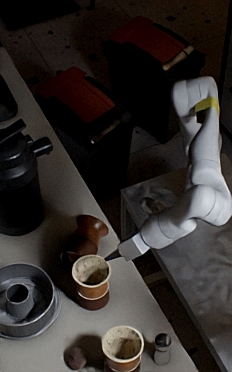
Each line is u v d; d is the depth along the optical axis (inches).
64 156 86.56
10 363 68.89
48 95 116.36
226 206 56.69
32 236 78.86
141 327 71.36
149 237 60.59
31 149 73.69
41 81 148.26
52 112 116.97
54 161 86.05
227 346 76.61
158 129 133.64
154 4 165.48
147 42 125.24
